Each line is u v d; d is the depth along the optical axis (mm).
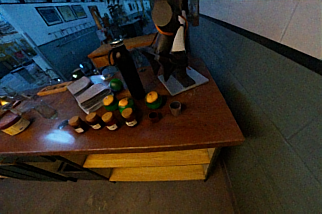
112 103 512
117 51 409
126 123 447
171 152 780
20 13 2476
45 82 3958
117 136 440
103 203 1042
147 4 14745
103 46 1632
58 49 3370
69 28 3811
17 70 3841
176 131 412
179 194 1005
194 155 738
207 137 373
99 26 3091
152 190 1064
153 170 1071
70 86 707
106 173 1049
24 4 2560
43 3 2997
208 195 961
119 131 456
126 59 430
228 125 390
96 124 469
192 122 427
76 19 4113
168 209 938
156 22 282
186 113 464
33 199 1154
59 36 3427
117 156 823
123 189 1108
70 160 722
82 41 4374
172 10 273
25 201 1150
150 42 1301
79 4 4329
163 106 517
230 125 389
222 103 468
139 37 1595
